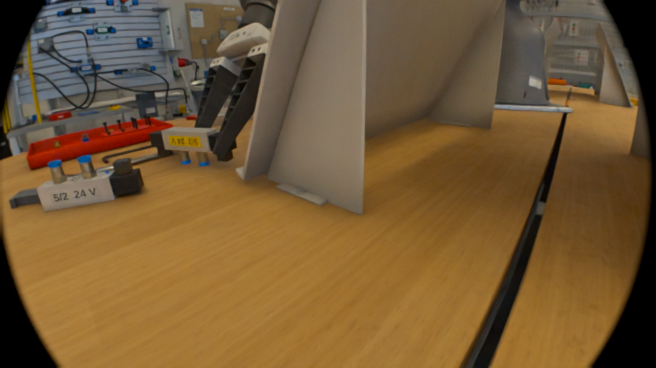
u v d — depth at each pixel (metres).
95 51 1.831
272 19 0.338
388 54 0.311
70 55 1.725
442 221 0.211
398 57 0.331
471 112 0.509
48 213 0.237
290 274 0.163
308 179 0.256
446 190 0.262
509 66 0.695
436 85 0.485
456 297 0.141
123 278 0.159
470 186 0.268
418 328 0.125
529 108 0.683
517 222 0.204
